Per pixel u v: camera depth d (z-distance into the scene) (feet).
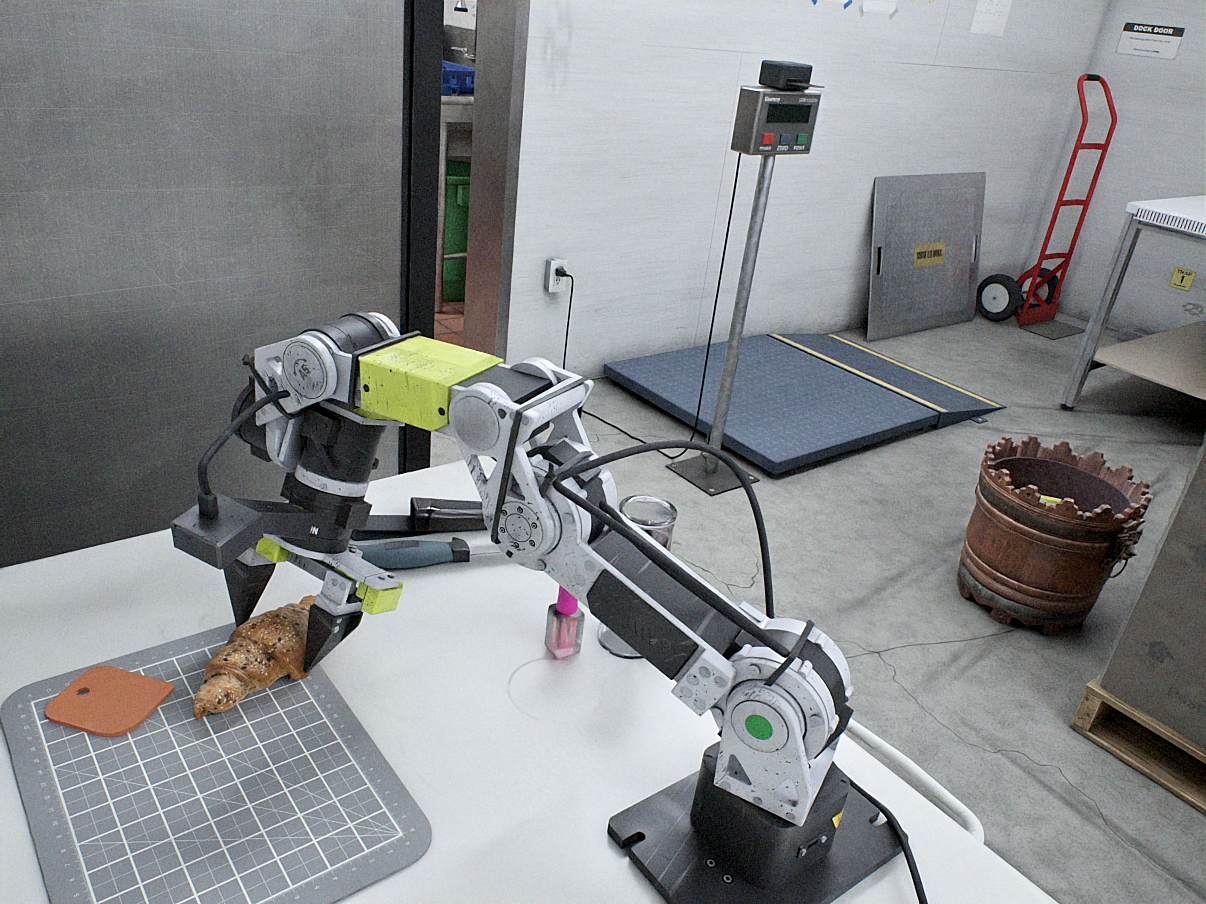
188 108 3.627
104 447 3.978
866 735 2.640
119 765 2.153
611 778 2.286
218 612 2.696
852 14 12.125
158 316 3.887
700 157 11.560
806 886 2.026
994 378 13.649
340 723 2.343
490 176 10.179
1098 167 15.539
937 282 15.300
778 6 11.304
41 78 3.300
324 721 2.343
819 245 13.704
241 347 4.162
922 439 11.385
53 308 3.633
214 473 4.337
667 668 1.989
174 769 2.159
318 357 2.149
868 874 2.099
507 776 2.258
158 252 3.782
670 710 2.525
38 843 1.950
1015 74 14.906
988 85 14.588
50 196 3.469
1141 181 15.841
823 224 13.557
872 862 2.101
